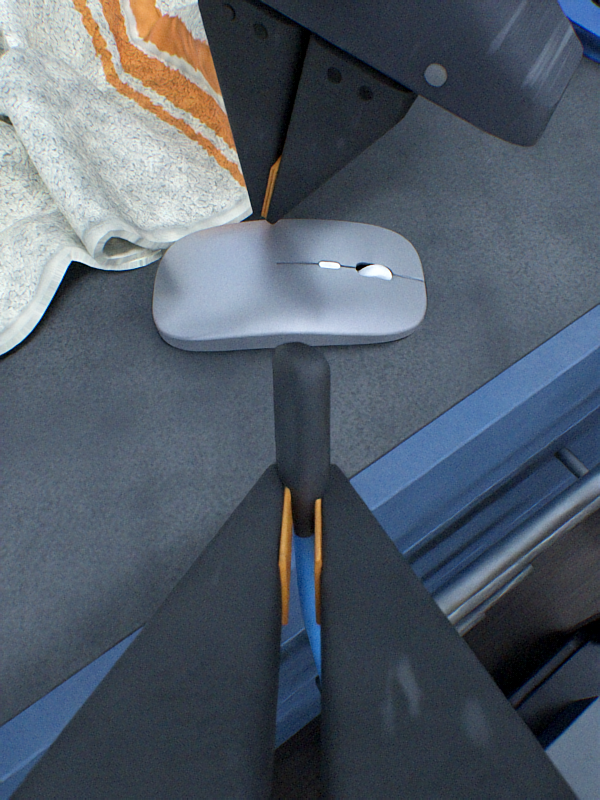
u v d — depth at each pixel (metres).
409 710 0.086
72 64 0.351
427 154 0.320
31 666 0.220
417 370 0.264
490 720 0.084
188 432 0.257
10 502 0.248
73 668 0.219
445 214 0.301
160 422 0.260
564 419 0.373
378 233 0.280
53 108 0.278
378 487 0.264
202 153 0.321
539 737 0.892
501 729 0.083
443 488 0.310
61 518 0.244
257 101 0.213
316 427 0.124
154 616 0.103
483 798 0.075
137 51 0.363
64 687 0.236
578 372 0.301
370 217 0.303
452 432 0.273
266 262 0.263
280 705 0.577
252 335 0.255
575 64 0.169
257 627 0.100
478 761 0.079
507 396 0.279
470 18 0.151
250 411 0.260
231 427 0.257
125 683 0.091
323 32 0.172
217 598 0.105
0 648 0.223
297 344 0.128
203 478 0.248
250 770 0.080
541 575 1.151
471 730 0.083
